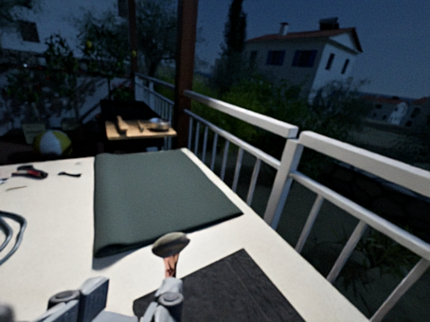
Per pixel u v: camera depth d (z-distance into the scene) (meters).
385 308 0.442
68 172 0.645
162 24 5.969
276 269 0.402
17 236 0.404
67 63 2.356
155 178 0.662
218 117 2.525
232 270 0.385
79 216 0.474
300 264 0.420
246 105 2.880
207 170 0.773
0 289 0.312
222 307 0.322
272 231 0.502
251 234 0.484
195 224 0.482
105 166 0.665
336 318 0.330
